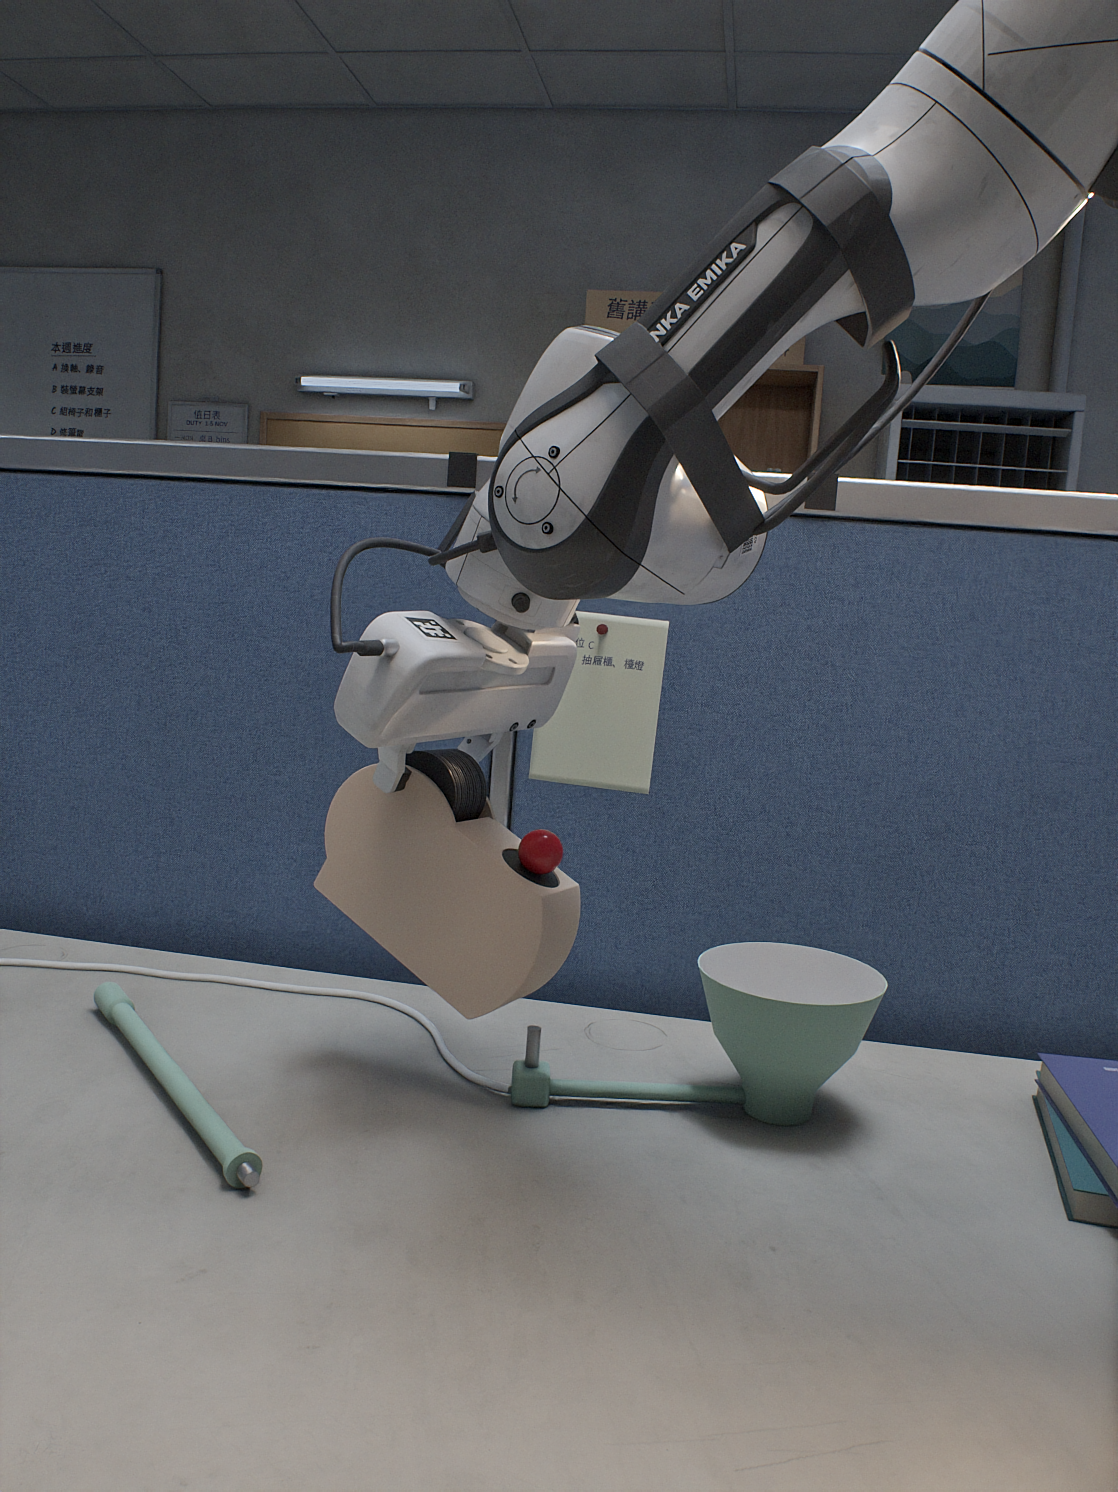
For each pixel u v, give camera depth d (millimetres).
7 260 4158
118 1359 514
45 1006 912
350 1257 609
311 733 1046
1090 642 930
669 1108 817
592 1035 941
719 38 3222
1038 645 937
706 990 799
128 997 897
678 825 1003
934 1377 543
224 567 1040
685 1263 626
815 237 520
